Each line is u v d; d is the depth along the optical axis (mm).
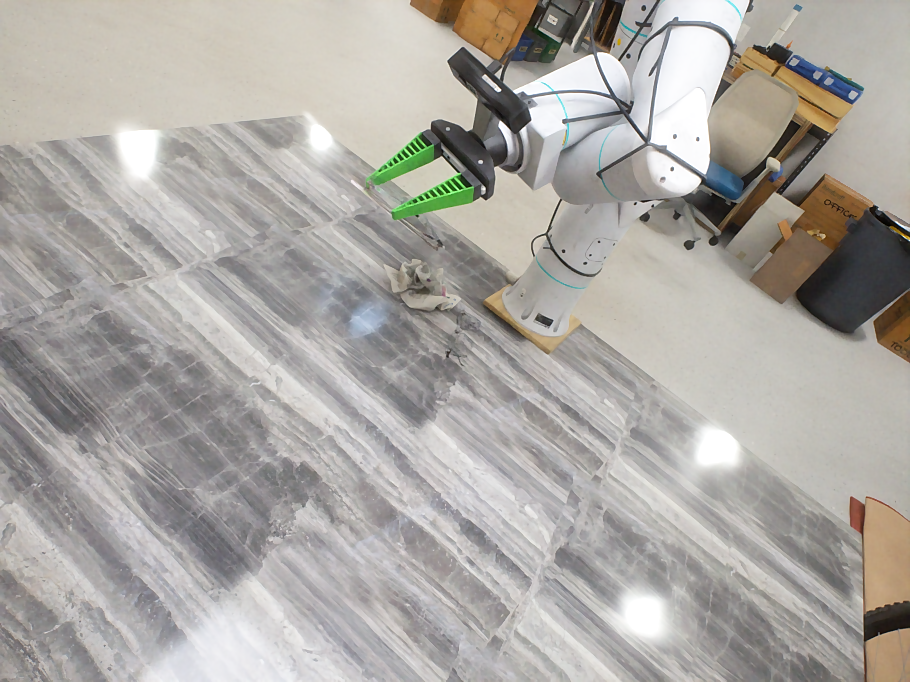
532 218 3414
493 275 1333
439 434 917
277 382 865
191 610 605
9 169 965
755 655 849
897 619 1524
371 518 764
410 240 1301
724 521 1034
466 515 826
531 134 730
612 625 790
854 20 4299
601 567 854
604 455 1035
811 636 919
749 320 3588
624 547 899
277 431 803
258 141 1351
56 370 739
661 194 709
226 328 901
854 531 1167
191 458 725
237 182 1198
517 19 5575
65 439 681
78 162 1047
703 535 987
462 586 745
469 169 738
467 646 692
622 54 862
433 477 851
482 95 673
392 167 732
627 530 927
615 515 940
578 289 1162
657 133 677
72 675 530
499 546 810
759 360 3239
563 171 827
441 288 1141
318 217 1222
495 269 1356
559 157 835
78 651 544
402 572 726
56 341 769
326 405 870
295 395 860
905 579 2232
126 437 712
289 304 996
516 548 819
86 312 821
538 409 1055
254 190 1201
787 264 3919
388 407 915
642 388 1238
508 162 770
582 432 1057
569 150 818
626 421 1133
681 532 972
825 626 946
